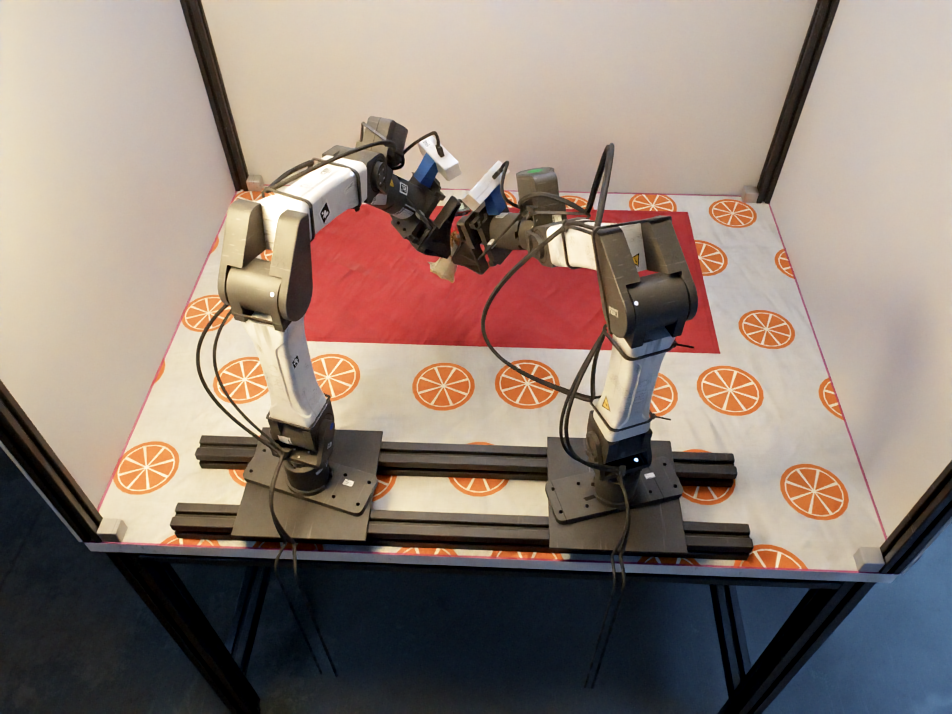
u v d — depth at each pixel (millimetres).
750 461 1227
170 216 1397
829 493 1186
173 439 1261
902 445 1098
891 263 1145
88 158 1119
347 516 1110
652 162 1654
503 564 1127
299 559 1145
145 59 1283
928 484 1029
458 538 1098
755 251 1577
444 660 1917
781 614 1993
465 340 1409
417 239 1174
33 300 999
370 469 1165
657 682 1878
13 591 2045
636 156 1644
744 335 1416
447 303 1476
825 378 1344
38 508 2217
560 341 1406
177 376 1354
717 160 1643
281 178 917
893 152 1150
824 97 1409
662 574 1160
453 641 1949
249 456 1189
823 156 1406
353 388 1333
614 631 1965
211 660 1516
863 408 1220
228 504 1132
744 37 1440
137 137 1264
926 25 1069
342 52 1498
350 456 1181
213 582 2060
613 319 862
